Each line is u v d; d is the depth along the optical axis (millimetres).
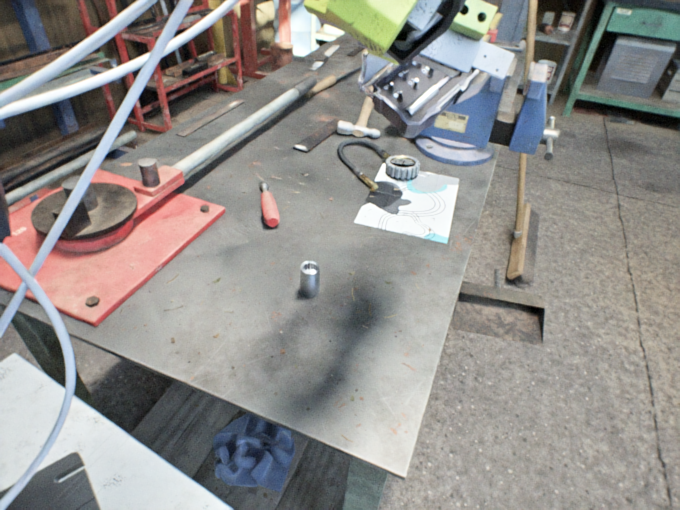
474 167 976
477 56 363
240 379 523
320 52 1589
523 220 2221
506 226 2354
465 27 323
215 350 553
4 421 468
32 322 768
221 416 1186
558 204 2562
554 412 1505
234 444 1122
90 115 2840
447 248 744
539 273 2070
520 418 1479
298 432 479
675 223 2482
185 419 1173
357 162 960
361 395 516
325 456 1119
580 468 1360
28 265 633
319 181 888
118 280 621
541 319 1796
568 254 2197
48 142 2626
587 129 3466
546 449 1400
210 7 3329
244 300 622
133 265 646
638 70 3367
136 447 456
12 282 605
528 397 1544
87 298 582
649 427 1483
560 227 2379
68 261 644
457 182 919
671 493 1318
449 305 640
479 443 1402
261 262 687
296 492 1049
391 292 653
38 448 449
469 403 1511
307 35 4371
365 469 559
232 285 644
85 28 2622
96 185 725
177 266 668
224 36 3863
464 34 340
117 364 1544
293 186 867
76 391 915
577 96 3529
